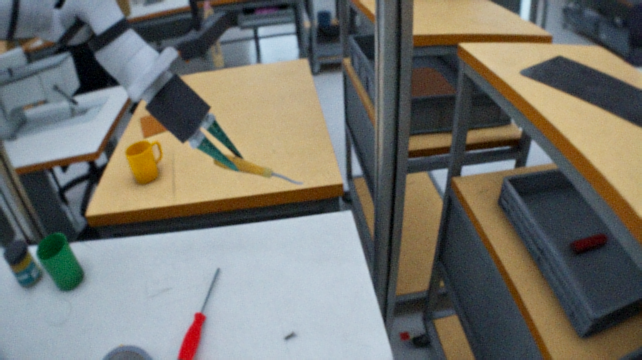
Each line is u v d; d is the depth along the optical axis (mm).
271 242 849
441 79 1431
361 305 711
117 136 2860
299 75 1552
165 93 563
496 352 824
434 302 1305
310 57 3864
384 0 677
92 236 1713
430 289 1267
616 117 558
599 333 594
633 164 452
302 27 3271
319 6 5646
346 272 775
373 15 1037
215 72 1648
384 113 812
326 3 5792
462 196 940
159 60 508
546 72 696
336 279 762
